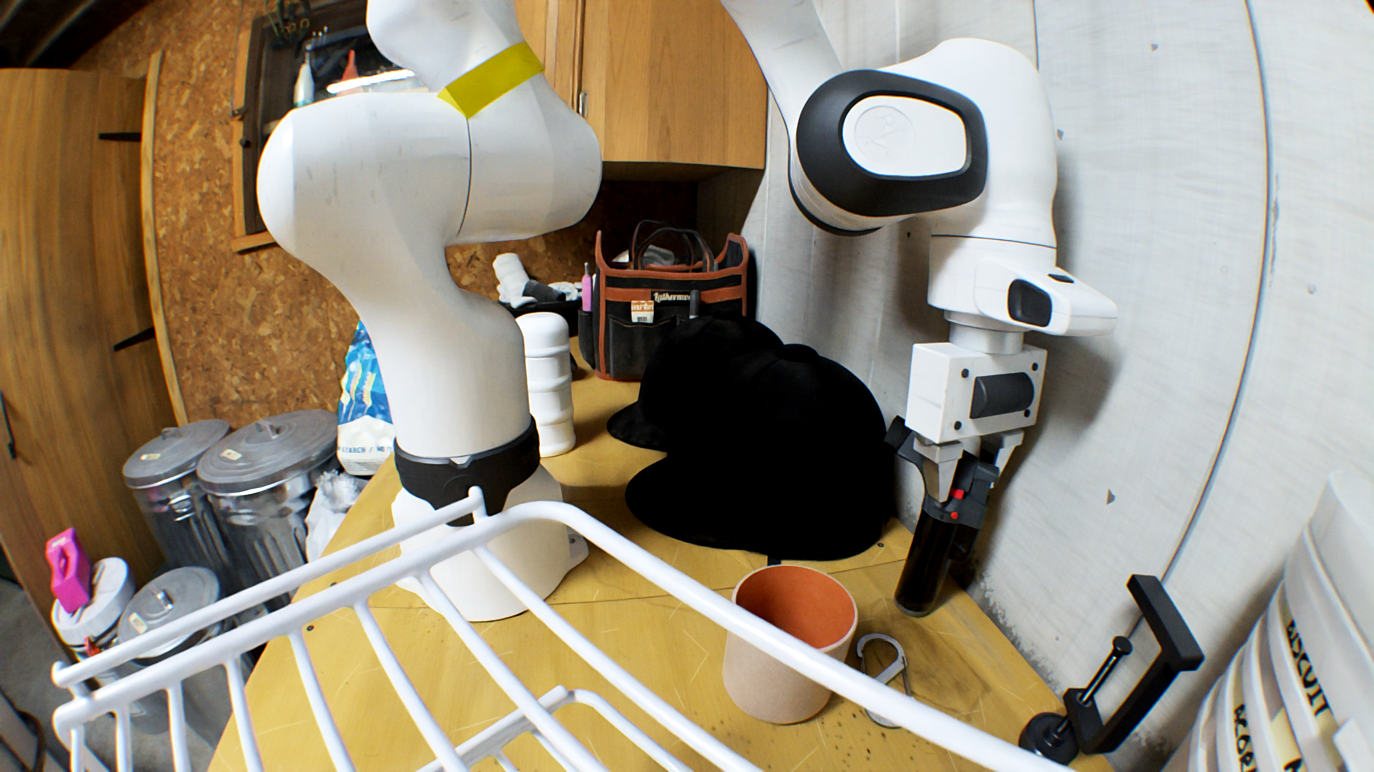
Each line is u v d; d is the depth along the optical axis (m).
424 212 0.242
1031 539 0.319
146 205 0.904
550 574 0.393
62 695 0.548
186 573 0.847
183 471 0.980
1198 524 0.173
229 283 1.150
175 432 1.114
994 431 0.292
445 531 0.333
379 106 0.205
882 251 0.507
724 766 0.080
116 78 0.533
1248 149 0.101
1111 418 0.243
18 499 0.429
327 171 0.193
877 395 0.548
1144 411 0.216
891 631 0.355
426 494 0.318
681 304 0.876
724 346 0.604
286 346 1.291
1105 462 0.249
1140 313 0.211
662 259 1.187
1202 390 0.170
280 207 0.190
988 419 0.287
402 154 0.217
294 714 0.240
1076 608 0.267
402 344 0.274
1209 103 0.115
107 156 0.648
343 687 0.273
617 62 0.698
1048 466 0.303
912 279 0.460
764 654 0.254
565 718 0.282
